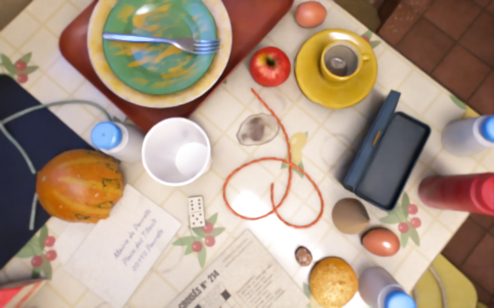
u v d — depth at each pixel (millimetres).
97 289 605
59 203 522
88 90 649
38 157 632
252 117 645
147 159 504
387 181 629
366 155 554
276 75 599
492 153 640
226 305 602
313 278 590
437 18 1464
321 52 651
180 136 581
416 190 631
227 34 636
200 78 621
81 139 637
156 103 620
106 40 629
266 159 630
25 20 664
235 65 639
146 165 494
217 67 630
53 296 605
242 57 642
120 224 619
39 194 531
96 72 626
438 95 652
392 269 614
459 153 621
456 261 1346
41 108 643
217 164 634
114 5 646
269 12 667
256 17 666
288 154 637
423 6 1470
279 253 616
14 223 618
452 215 626
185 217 622
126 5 639
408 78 656
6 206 622
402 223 624
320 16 634
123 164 633
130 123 642
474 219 1366
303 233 620
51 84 650
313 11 626
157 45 641
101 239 615
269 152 637
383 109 565
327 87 646
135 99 620
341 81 609
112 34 629
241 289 605
